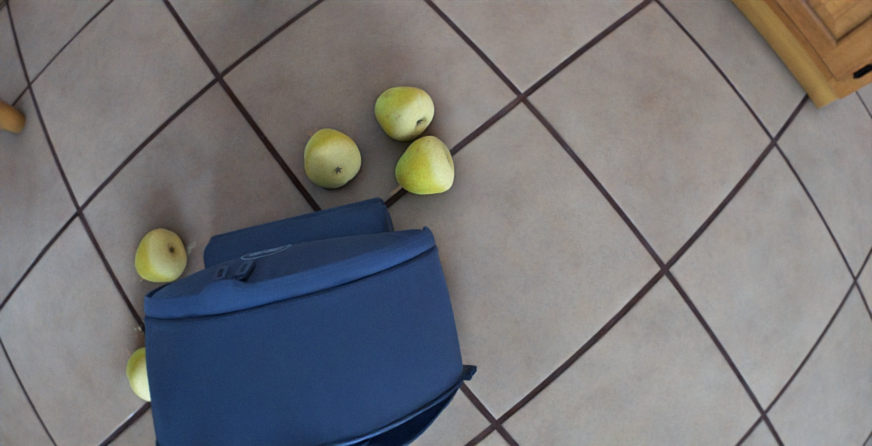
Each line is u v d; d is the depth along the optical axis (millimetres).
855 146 730
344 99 731
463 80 736
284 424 295
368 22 750
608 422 661
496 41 746
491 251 699
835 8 530
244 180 712
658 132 726
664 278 693
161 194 709
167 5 763
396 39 746
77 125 728
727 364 672
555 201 709
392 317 372
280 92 733
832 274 692
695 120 730
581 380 671
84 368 665
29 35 761
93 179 713
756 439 651
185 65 741
